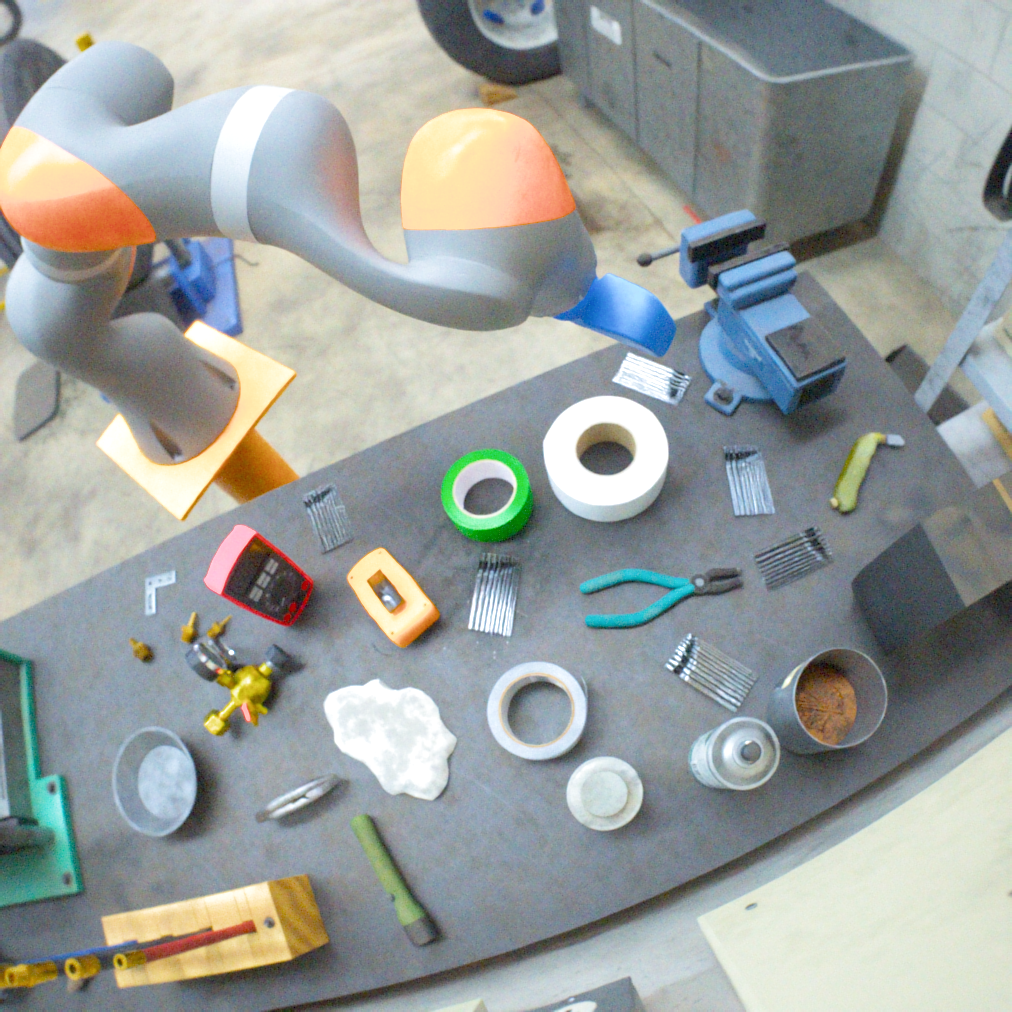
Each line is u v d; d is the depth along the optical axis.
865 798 0.683
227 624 0.827
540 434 0.888
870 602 0.595
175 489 1.016
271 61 3.608
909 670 0.658
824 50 1.697
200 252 2.334
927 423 0.800
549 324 2.081
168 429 0.985
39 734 0.782
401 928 0.615
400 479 0.890
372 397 2.056
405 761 0.687
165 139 0.403
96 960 0.379
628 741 0.685
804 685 0.629
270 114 0.409
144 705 0.785
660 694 0.704
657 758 0.670
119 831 0.701
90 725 0.780
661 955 0.471
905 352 1.824
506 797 0.675
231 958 0.529
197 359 1.000
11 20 6.781
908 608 0.527
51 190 0.396
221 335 1.171
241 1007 0.577
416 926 0.589
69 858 0.670
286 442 2.031
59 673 0.827
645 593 0.763
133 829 0.701
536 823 0.656
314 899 0.638
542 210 0.431
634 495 0.765
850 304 1.946
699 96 1.667
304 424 2.052
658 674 0.715
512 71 2.731
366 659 0.777
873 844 0.377
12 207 0.401
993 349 0.791
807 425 0.830
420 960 0.594
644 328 0.577
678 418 0.866
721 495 0.805
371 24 3.607
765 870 0.605
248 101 0.411
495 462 0.825
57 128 0.392
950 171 1.577
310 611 0.818
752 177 1.638
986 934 0.173
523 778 0.683
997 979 0.141
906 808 0.414
